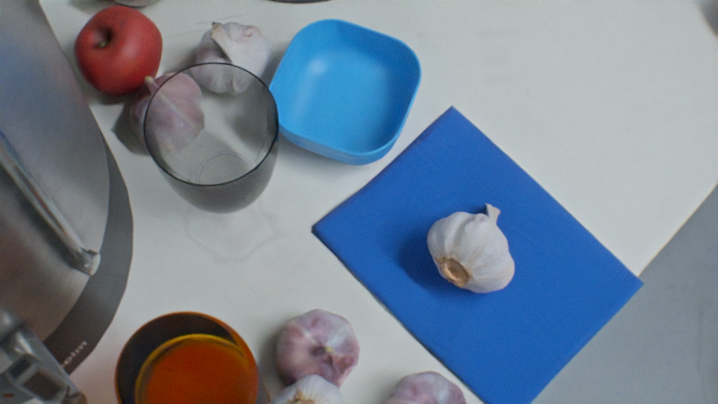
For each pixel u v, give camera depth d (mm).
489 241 608
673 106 718
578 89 722
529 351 625
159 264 650
